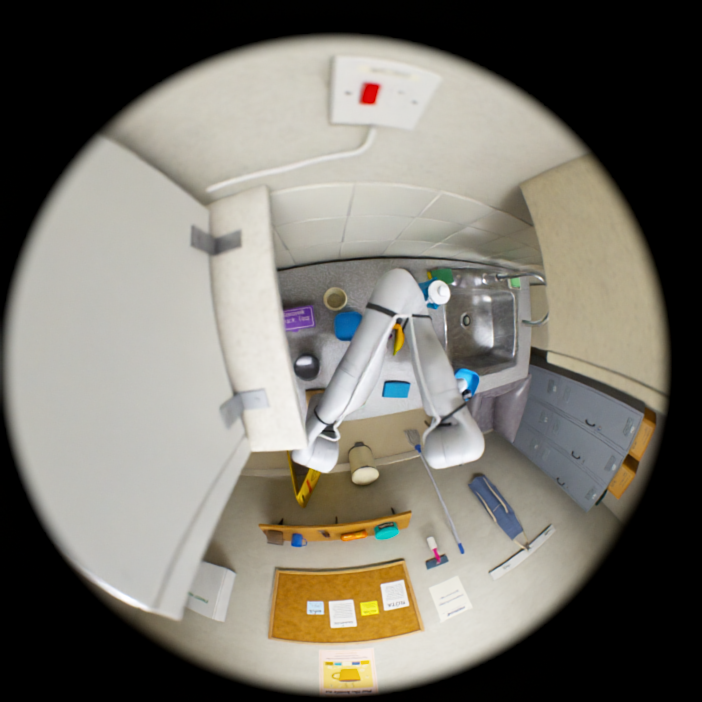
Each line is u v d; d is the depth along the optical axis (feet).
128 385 0.247
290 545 3.275
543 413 3.202
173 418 0.379
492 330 2.826
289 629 0.942
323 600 1.749
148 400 0.303
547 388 3.099
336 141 0.362
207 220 0.531
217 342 0.668
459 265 2.024
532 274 1.200
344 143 0.375
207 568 1.883
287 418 0.834
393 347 2.279
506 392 3.480
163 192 0.246
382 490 4.877
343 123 0.266
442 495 4.095
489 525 2.538
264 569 2.484
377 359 1.170
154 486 0.240
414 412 5.904
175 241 0.378
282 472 6.088
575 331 0.368
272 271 0.677
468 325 2.797
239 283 0.678
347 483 5.397
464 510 3.330
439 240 1.426
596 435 1.187
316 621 1.207
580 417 1.828
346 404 1.226
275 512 4.370
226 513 4.123
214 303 0.690
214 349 0.642
